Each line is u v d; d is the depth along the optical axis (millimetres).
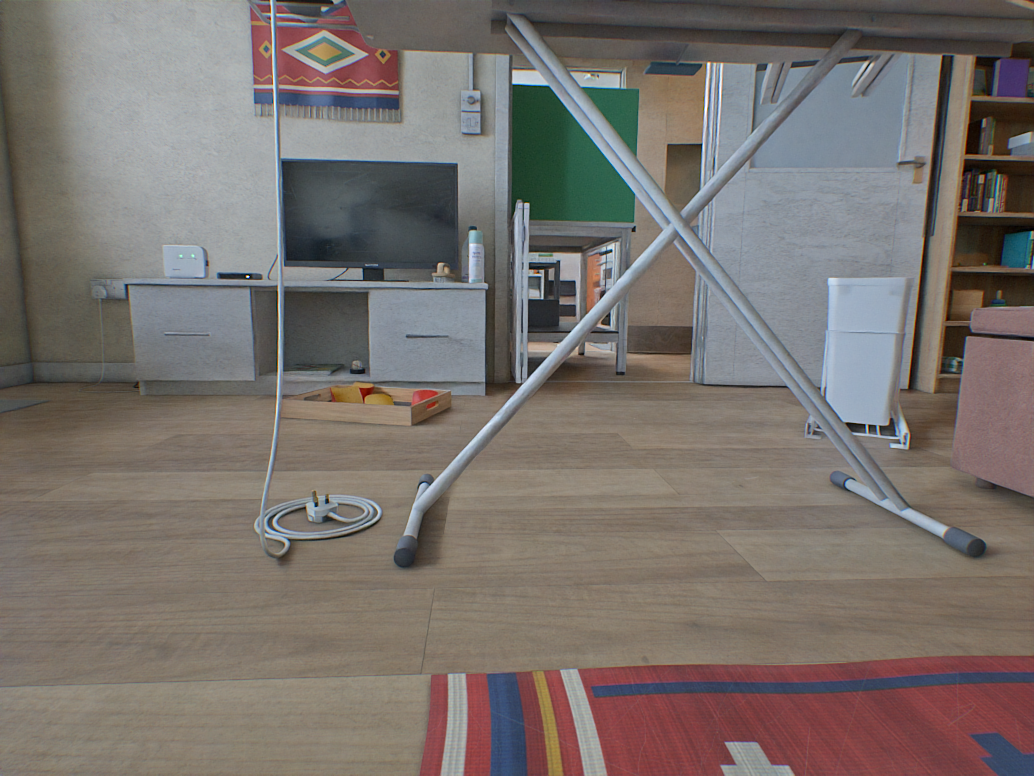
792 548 976
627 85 4217
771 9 945
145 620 738
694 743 536
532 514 1116
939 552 968
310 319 2705
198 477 1317
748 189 2678
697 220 4314
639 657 674
